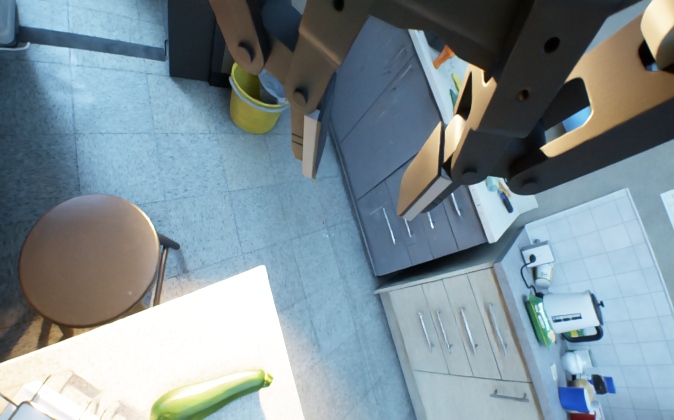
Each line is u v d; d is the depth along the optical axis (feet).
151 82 3.773
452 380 4.063
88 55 3.304
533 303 3.075
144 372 1.129
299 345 4.033
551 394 2.932
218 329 1.387
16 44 2.770
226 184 4.075
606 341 3.593
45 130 2.779
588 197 3.610
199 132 4.041
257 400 1.399
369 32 4.507
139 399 1.088
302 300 4.313
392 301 4.970
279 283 4.143
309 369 4.014
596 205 3.526
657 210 3.013
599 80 0.178
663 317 3.040
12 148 2.534
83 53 3.270
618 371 3.498
